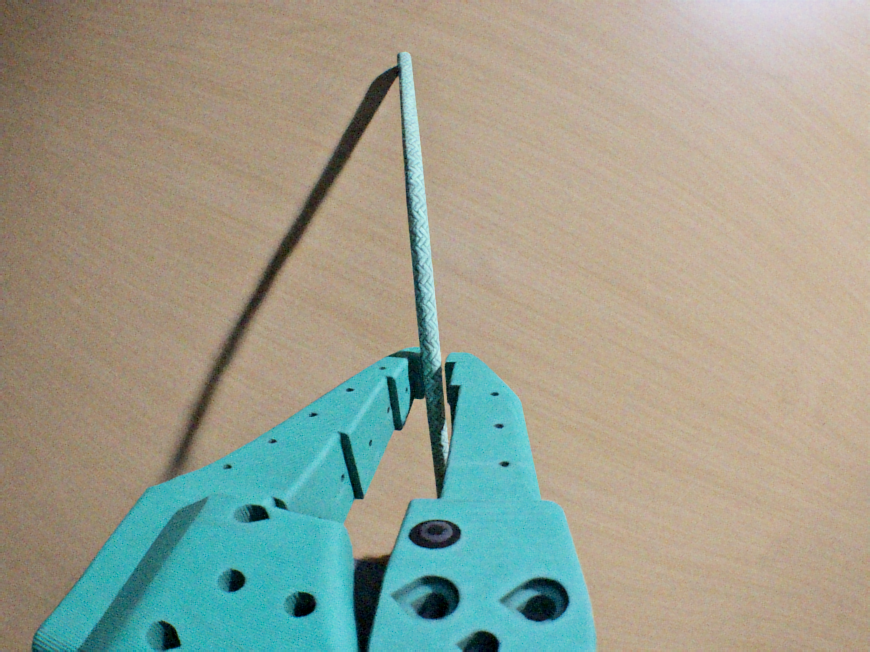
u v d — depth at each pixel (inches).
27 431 6.13
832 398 6.10
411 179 4.45
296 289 5.99
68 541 6.26
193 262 5.97
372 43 5.79
